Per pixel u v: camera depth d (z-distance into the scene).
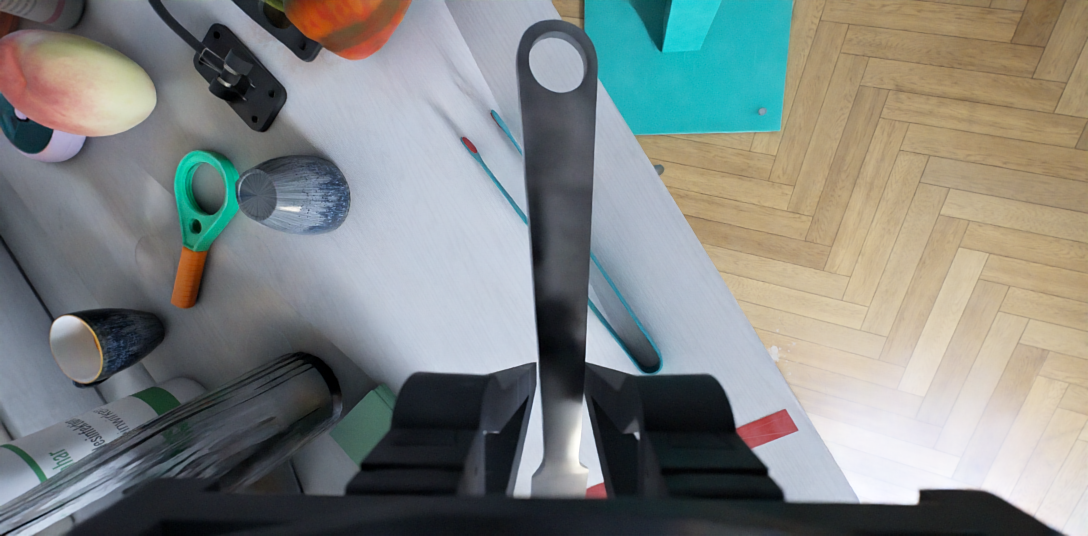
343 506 0.059
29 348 0.388
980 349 0.992
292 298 0.338
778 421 0.261
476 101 0.275
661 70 1.051
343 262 0.320
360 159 0.303
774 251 1.066
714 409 0.079
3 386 0.362
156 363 0.388
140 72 0.313
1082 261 0.920
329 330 0.334
